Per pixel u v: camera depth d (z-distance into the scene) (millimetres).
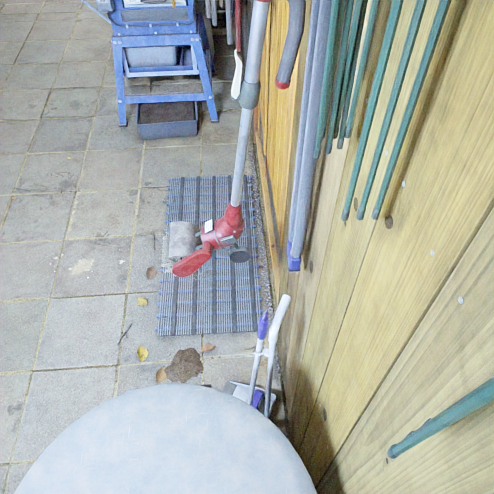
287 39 761
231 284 2087
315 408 1023
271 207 2098
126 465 722
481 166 298
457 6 315
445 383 371
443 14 292
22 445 1642
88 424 765
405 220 432
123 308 2006
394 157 389
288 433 1678
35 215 2362
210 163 2619
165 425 762
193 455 732
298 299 1193
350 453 718
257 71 799
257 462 725
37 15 3819
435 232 370
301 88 961
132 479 709
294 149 1111
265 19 728
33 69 3272
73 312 1993
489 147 287
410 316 434
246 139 920
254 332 1930
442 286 373
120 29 2441
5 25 3702
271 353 1086
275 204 1855
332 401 829
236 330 1911
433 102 360
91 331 1933
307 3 843
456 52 320
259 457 730
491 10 277
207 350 1872
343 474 778
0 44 3505
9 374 1813
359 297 608
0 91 3095
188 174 2560
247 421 767
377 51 481
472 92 303
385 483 547
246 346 1889
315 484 1091
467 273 326
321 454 981
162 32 2472
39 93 3077
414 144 401
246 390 1765
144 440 747
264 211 2394
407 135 415
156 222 2330
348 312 672
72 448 739
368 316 572
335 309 758
